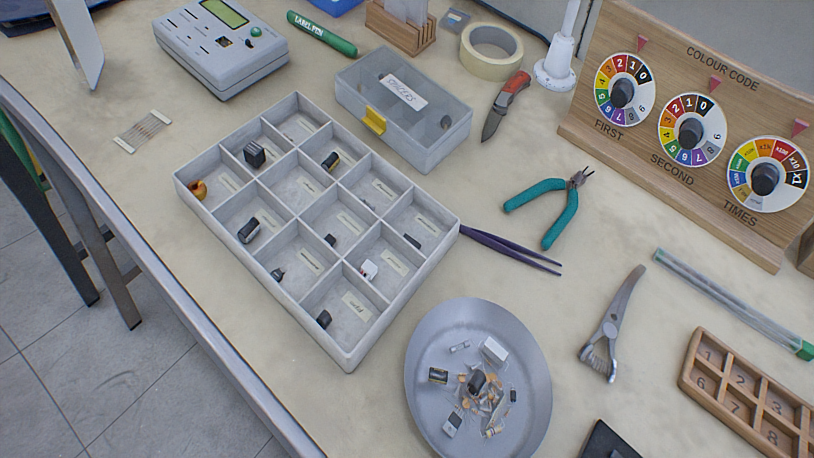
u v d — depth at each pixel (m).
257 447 1.153
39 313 1.285
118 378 1.207
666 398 0.430
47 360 1.214
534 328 0.458
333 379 0.407
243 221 0.491
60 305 1.305
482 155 0.598
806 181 0.493
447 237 0.481
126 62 0.629
